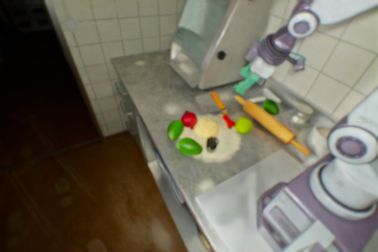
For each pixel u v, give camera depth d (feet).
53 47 11.232
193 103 3.123
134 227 4.267
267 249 1.575
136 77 3.608
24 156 5.398
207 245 3.483
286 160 2.317
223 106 3.009
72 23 3.542
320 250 0.732
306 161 2.388
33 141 5.836
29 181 4.845
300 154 2.470
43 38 12.229
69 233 4.046
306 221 1.189
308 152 2.338
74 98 7.629
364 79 2.246
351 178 1.018
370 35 2.060
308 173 1.356
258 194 1.953
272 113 2.947
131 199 4.748
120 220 4.353
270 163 2.265
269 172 2.167
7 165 5.126
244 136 2.641
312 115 2.940
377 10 1.934
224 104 3.169
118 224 4.284
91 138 6.129
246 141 2.572
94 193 4.777
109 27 3.972
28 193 4.607
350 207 1.096
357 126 0.928
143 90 3.296
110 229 4.190
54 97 7.583
